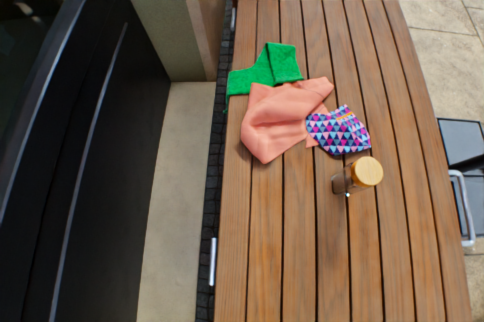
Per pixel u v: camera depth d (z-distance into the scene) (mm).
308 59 513
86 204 558
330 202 414
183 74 1109
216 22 1065
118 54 660
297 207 413
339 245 391
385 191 418
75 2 489
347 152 433
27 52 958
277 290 372
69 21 468
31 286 396
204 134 1072
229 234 400
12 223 356
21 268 370
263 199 419
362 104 485
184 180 1008
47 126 427
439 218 397
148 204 960
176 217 960
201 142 1060
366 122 467
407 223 402
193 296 865
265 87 476
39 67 429
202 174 1014
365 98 480
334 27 545
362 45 526
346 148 431
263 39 534
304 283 374
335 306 361
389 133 454
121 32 674
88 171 563
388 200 412
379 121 462
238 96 483
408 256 381
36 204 406
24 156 378
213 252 411
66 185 495
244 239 397
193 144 1058
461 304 350
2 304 331
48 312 432
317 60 512
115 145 685
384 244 389
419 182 421
